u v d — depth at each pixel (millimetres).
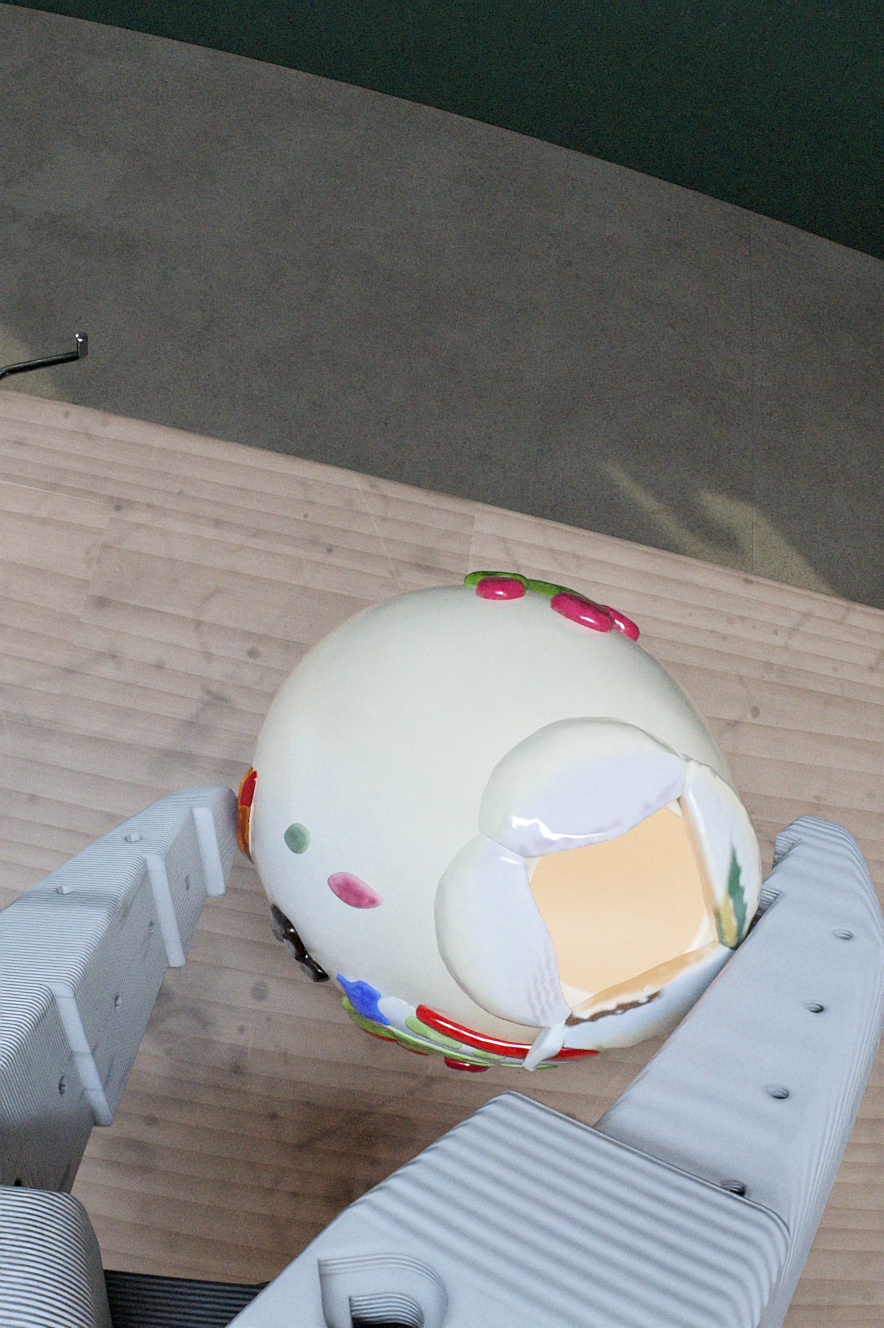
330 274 1378
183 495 206
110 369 1247
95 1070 88
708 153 1547
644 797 85
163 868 102
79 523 199
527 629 102
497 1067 183
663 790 86
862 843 218
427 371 1361
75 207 1316
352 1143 173
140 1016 99
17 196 1300
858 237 1649
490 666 97
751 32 1341
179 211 1354
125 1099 166
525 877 83
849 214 1609
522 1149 54
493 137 1548
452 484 1311
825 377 1547
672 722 94
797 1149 66
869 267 1670
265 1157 168
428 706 95
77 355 937
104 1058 90
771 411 1492
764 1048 75
